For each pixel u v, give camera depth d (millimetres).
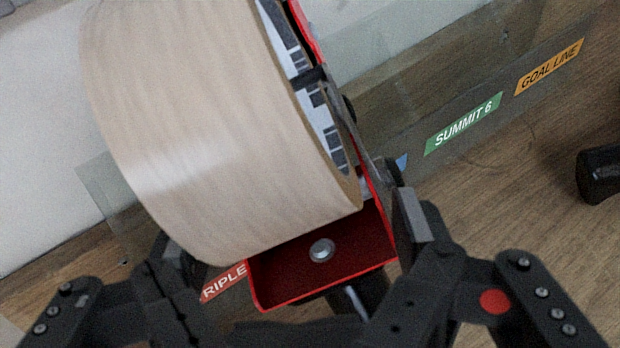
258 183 143
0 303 290
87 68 143
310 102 219
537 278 134
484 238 375
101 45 144
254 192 145
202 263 178
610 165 348
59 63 243
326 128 214
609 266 356
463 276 144
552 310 123
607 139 424
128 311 144
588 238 370
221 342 114
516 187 401
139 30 141
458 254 145
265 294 210
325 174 144
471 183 406
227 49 133
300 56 216
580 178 375
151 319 123
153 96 137
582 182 373
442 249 145
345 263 203
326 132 213
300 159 140
